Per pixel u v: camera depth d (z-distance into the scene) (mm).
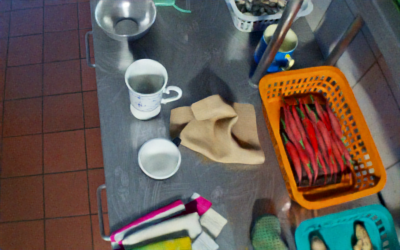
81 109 1786
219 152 772
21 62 1937
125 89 866
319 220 650
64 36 2019
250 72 884
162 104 844
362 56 751
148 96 713
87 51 1055
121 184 750
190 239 653
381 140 707
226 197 730
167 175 699
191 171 761
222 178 751
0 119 1764
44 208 1543
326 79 869
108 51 924
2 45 1997
